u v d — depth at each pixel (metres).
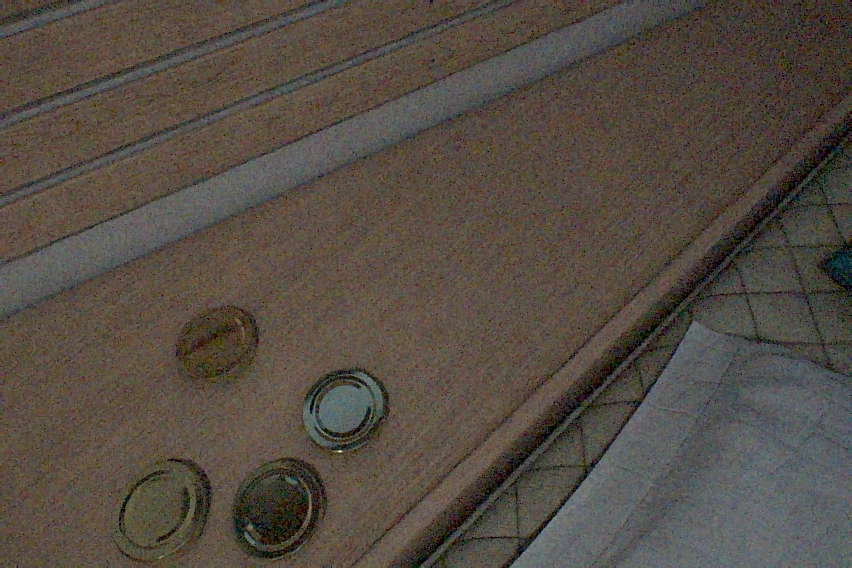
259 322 0.561
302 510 0.457
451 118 0.712
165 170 0.558
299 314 0.564
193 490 0.466
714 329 0.534
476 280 0.581
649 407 0.459
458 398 0.515
